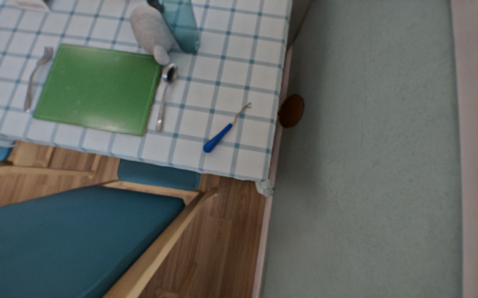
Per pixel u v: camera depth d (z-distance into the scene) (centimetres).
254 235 98.2
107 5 36.1
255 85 32.9
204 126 31.7
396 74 24.4
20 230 22.7
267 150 31.0
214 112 32.1
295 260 48.3
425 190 18.1
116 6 36.0
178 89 32.9
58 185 103.4
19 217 25.7
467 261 13.4
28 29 35.4
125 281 20.4
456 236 14.9
